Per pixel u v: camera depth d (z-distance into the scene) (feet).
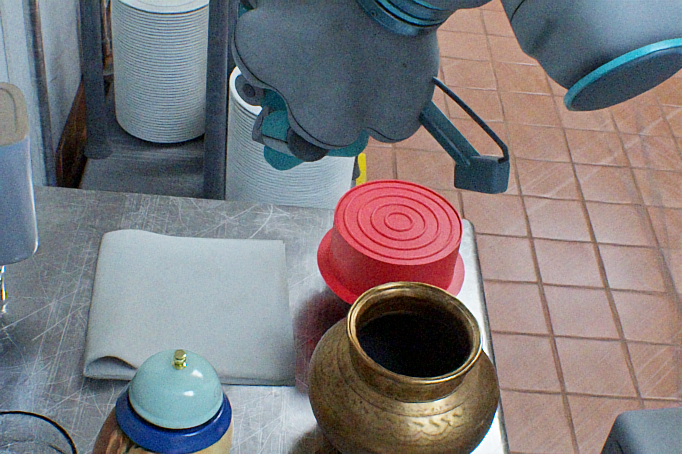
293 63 1.611
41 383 2.750
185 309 2.993
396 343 2.810
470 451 2.474
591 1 1.212
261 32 1.626
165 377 2.310
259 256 3.196
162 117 7.289
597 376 7.037
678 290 7.802
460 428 2.422
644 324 7.481
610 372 7.079
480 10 10.910
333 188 6.570
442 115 1.750
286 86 1.641
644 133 9.400
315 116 1.643
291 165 2.185
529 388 6.889
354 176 7.406
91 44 6.715
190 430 2.348
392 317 2.778
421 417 2.400
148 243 3.138
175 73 7.068
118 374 2.771
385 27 1.587
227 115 7.041
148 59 6.983
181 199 3.394
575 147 9.123
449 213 2.975
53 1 7.181
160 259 3.112
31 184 2.675
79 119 8.247
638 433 2.811
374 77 1.648
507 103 9.559
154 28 6.822
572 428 6.670
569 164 8.918
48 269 3.081
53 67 7.337
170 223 3.297
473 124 9.233
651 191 8.740
